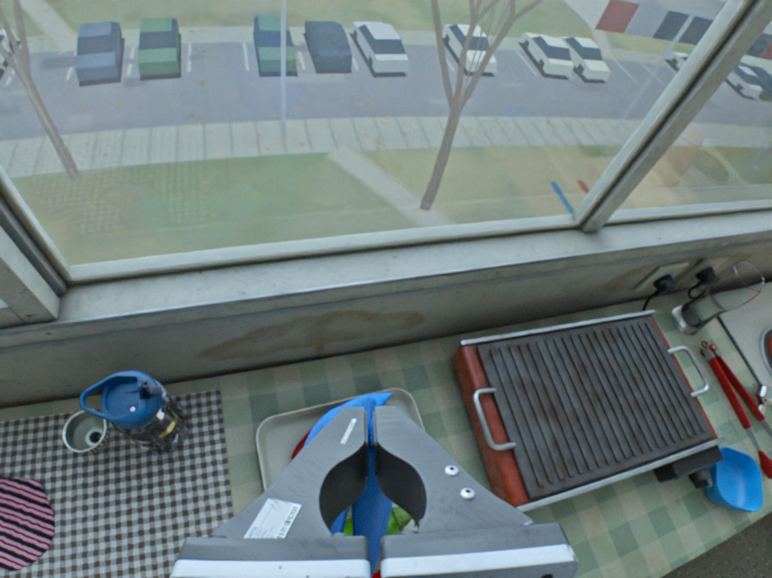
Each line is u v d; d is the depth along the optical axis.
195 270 0.524
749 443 0.708
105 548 0.479
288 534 0.102
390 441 0.138
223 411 0.600
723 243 0.770
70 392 0.576
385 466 0.137
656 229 0.722
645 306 0.828
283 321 0.559
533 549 0.087
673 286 0.764
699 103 0.478
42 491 0.491
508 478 0.543
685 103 0.476
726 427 0.720
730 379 0.766
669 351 0.687
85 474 0.520
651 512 0.615
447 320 0.699
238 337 0.565
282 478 0.121
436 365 0.697
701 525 0.613
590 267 0.683
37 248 0.417
